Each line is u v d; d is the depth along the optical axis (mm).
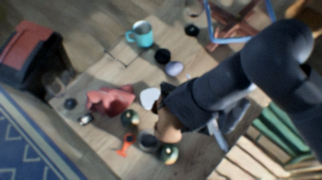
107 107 1017
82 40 2148
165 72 1116
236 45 1155
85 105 1027
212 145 966
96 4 2317
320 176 907
